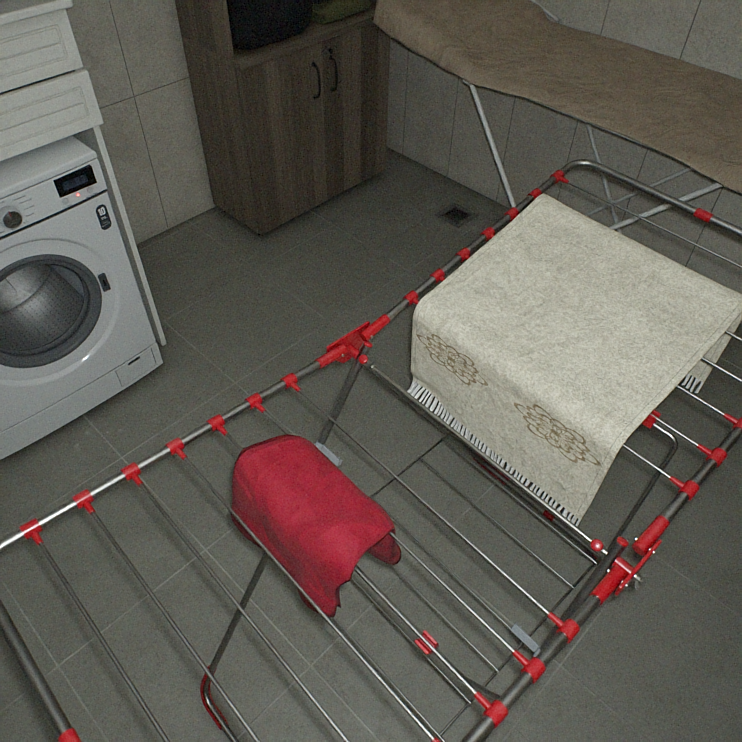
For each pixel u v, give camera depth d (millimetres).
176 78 2536
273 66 2389
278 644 1679
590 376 1090
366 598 1765
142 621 1714
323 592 920
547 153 2740
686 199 1729
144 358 2229
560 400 1069
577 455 1091
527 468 1220
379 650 1672
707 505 1977
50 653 1657
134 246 2077
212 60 2376
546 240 1281
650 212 1822
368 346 1183
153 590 1773
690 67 1983
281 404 2222
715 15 2040
